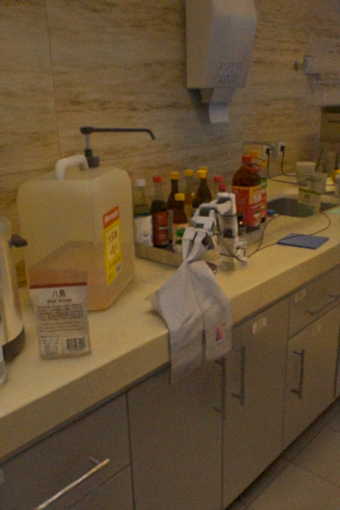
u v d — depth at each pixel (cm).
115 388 108.6
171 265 162.8
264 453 175.4
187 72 183.4
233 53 185.0
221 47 178.9
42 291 102.9
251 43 190.8
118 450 117.1
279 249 176.7
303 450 201.3
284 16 303.8
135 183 176.2
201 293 128.2
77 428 105.9
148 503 130.0
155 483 130.6
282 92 318.3
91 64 153.0
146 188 180.7
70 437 104.9
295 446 203.7
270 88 307.5
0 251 100.1
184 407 133.7
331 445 203.6
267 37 295.0
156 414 125.2
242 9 181.4
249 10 184.5
